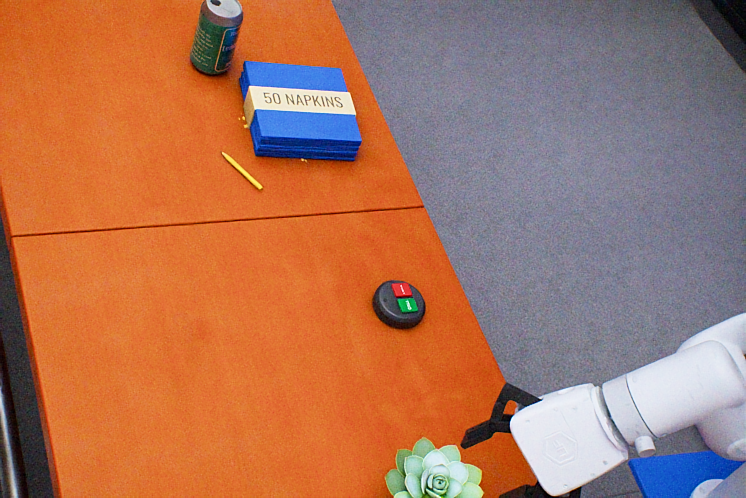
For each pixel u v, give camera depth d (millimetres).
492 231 2773
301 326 1498
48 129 1582
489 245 2738
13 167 1520
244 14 1875
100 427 1316
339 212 1655
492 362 1560
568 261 2787
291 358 1460
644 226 2959
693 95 3407
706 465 1612
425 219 1699
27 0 1734
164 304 1453
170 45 1770
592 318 2687
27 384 2490
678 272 2884
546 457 1227
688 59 3523
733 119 3389
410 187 1734
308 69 1766
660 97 3351
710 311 2827
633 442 1194
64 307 1404
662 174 3121
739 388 1152
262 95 1694
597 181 3018
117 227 1510
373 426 1432
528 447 1230
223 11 1677
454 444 1453
